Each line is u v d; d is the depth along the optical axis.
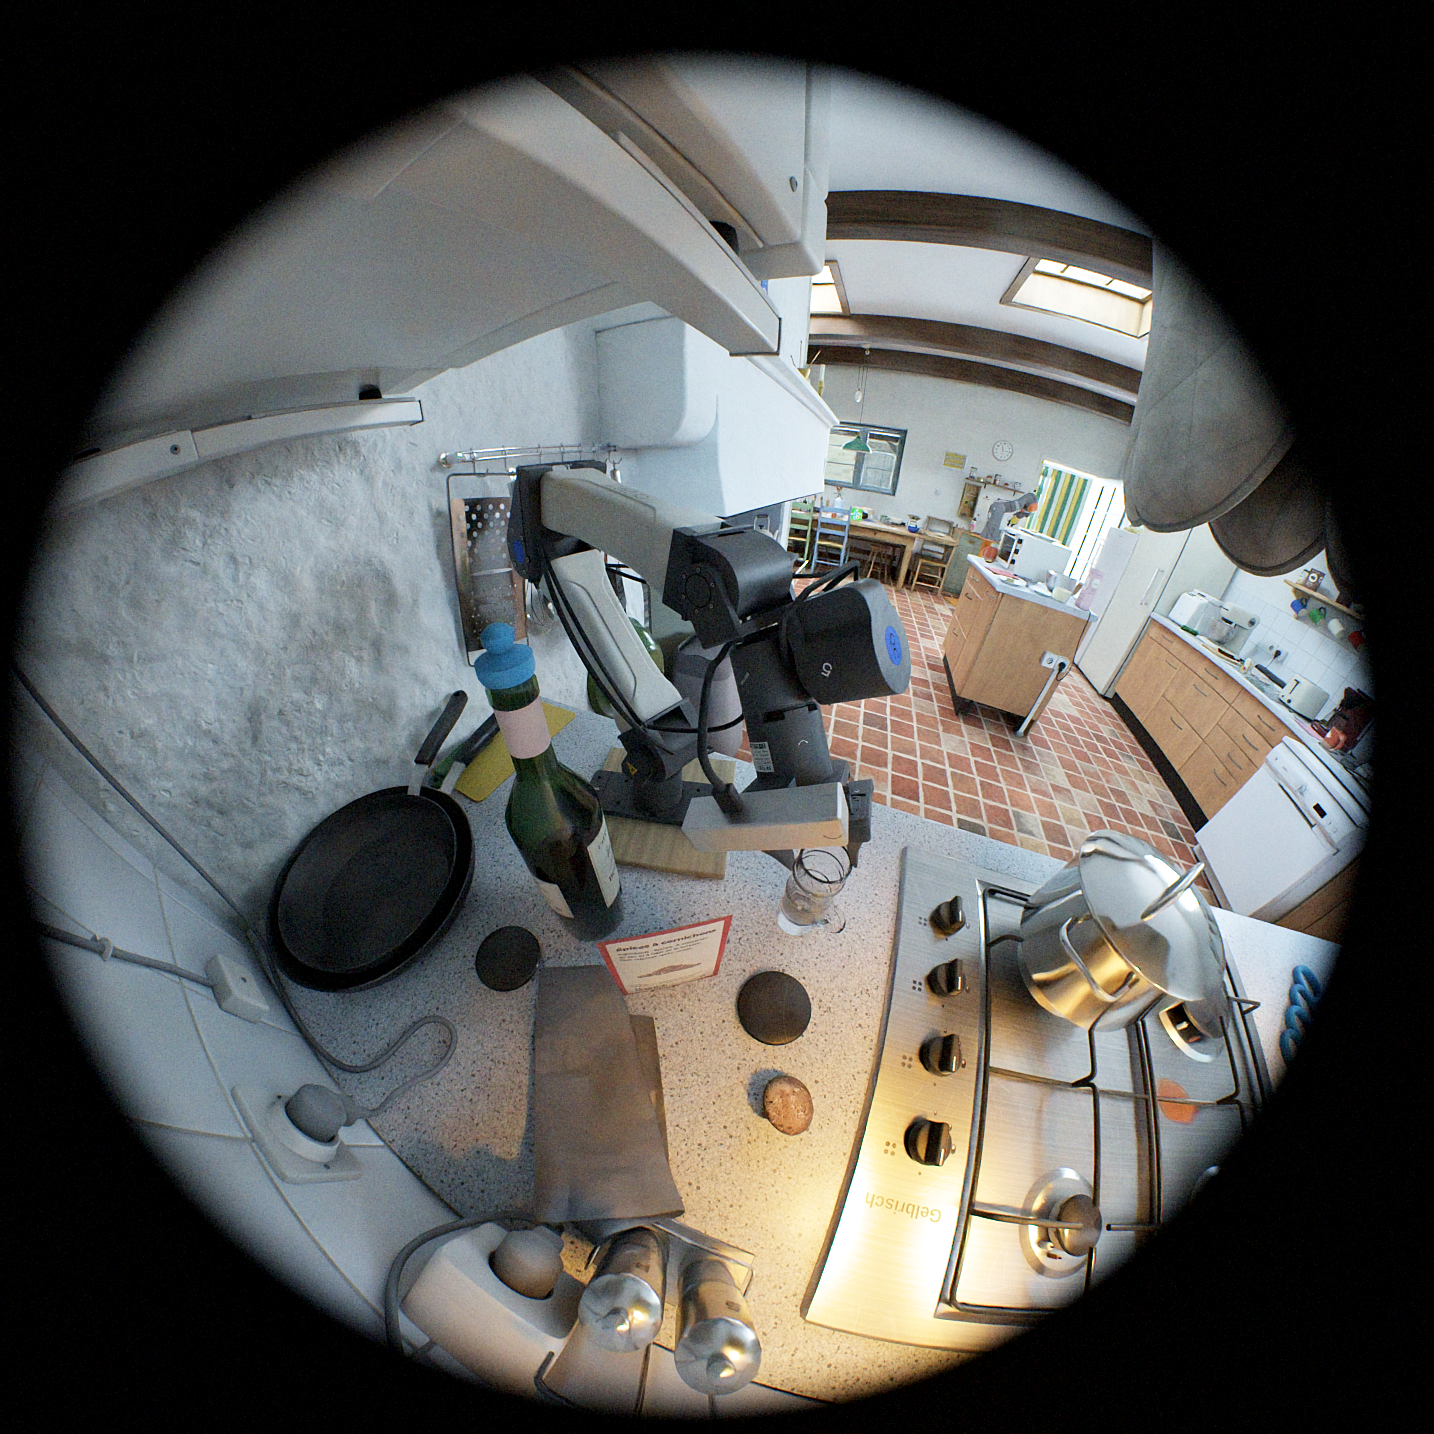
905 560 4.042
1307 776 0.635
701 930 0.250
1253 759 1.020
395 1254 0.092
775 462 1.088
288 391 0.178
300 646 0.335
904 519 4.686
